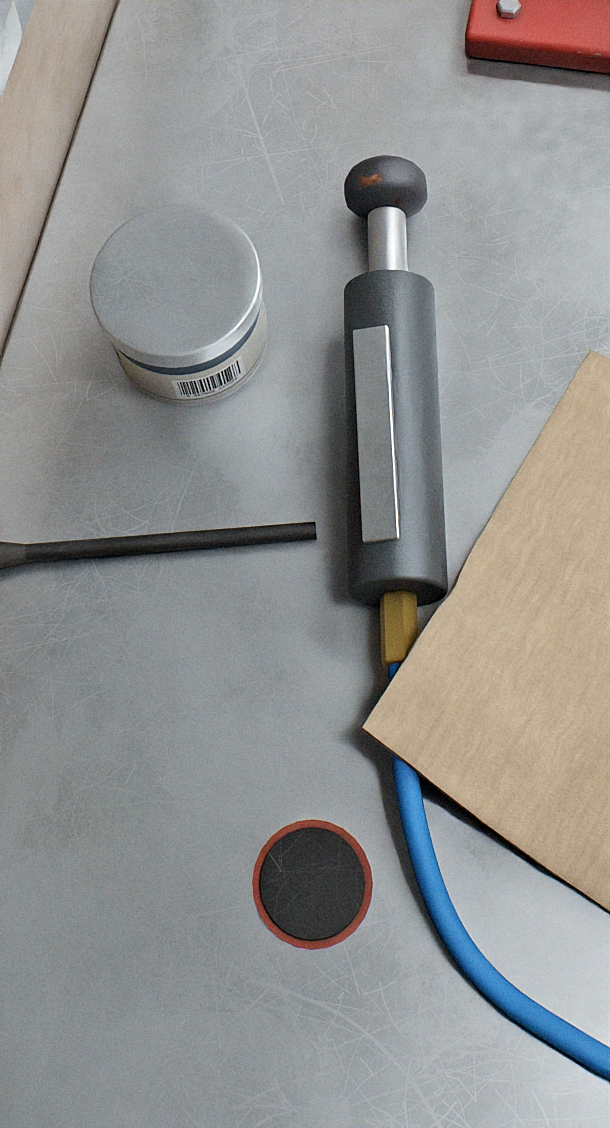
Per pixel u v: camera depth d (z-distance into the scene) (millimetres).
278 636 762
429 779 701
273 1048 679
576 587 753
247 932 701
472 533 777
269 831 720
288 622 765
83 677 762
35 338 852
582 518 770
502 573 752
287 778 730
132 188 891
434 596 747
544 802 703
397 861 709
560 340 821
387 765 729
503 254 848
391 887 704
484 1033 673
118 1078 679
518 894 698
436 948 691
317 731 739
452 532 778
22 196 850
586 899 694
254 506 794
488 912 695
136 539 782
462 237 856
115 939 705
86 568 788
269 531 778
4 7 160
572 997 677
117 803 732
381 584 735
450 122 891
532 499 776
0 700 760
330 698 746
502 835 697
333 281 850
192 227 803
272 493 797
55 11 860
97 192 892
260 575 777
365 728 704
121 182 894
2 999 698
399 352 782
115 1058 683
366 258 855
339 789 726
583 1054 658
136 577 783
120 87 925
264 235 868
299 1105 668
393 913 699
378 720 707
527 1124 657
